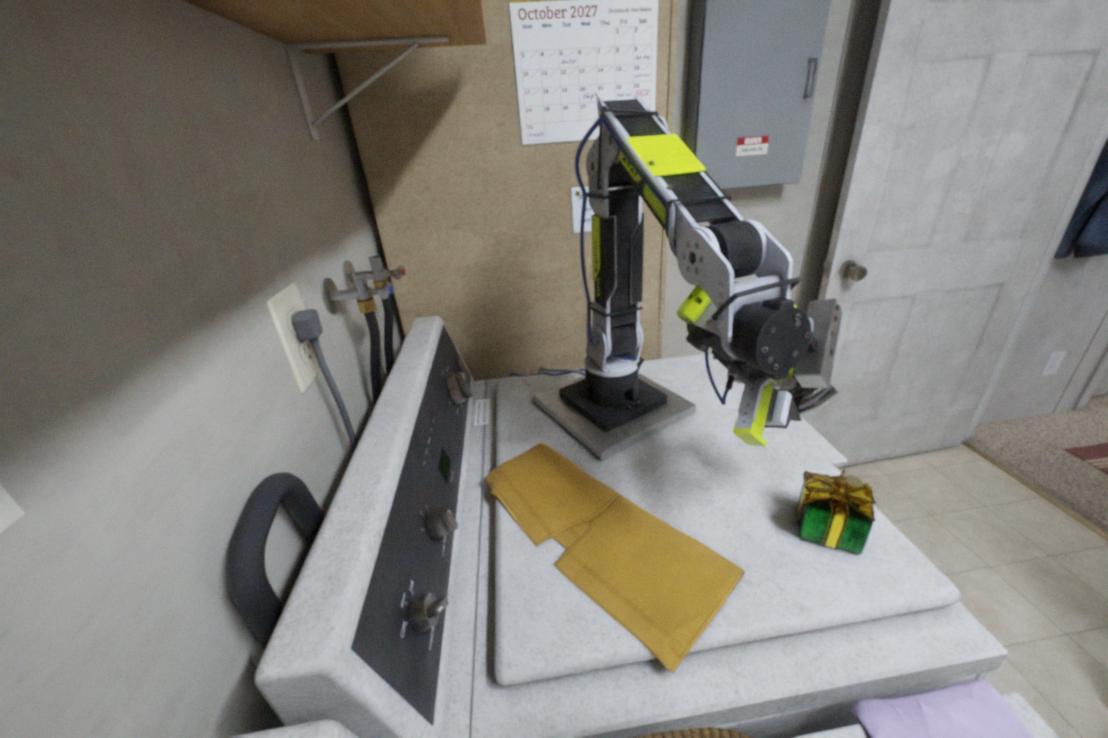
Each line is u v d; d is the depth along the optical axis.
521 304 0.997
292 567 0.487
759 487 0.618
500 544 0.560
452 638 0.484
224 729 0.364
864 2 1.296
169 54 0.391
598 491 0.617
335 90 0.793
